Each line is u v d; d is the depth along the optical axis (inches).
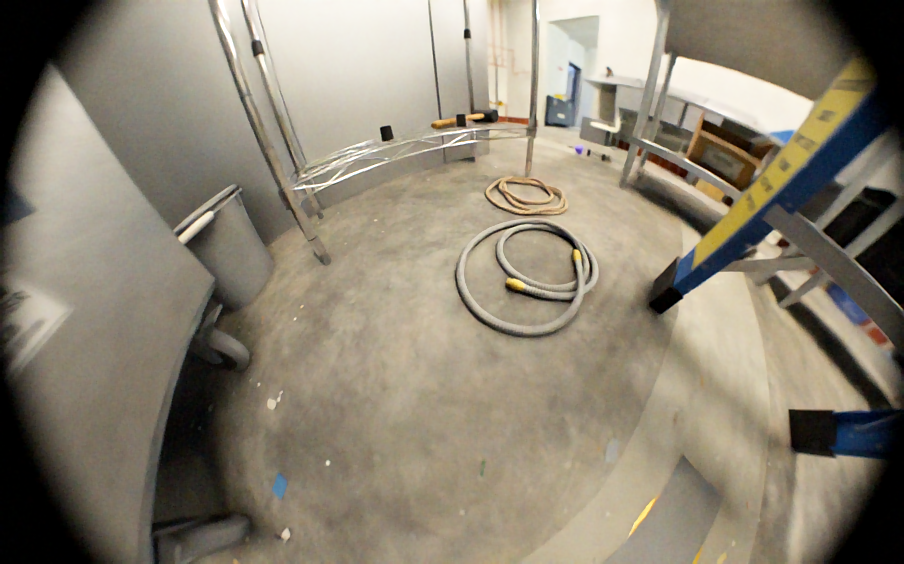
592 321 10.02
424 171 29.80
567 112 122.08
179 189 6.82
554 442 6.15
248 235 11.75
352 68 13.32
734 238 3.13
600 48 41.69
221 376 7.37
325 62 10.84
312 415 7.07
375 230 18.00
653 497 2.77
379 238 16.96
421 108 22.90
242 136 10.19
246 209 15.50
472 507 4.55
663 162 57.23
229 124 8.15
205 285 4.90
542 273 12.84
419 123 24.59
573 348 9.11
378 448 6.37
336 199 24.67
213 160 8.90
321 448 5.95
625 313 10.00
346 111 17.22
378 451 6.27
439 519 4.17
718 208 28.63
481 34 16.52
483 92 25.71
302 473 4.79
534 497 4.55
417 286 12.79
